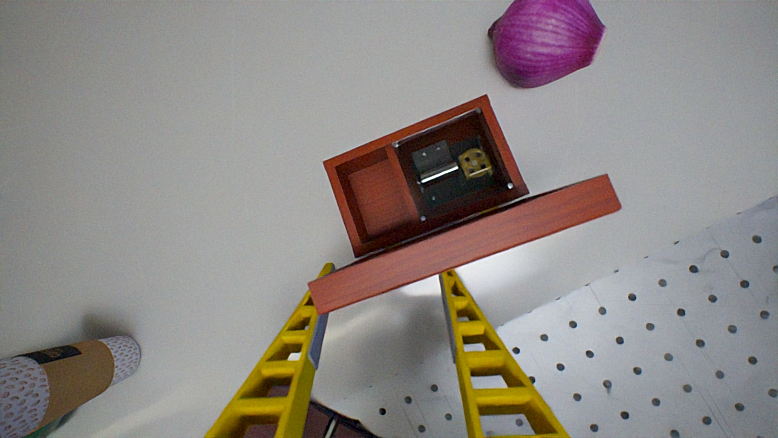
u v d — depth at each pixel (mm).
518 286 225
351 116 256
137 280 275
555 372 217
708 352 204
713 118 214
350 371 239
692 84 218
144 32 297
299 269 252
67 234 291
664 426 204
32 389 190
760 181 207
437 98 246
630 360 211
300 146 261
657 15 226
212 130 276
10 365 191
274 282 255
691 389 204
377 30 259
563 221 110
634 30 227
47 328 286
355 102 257
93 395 229
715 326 205
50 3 319
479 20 246
